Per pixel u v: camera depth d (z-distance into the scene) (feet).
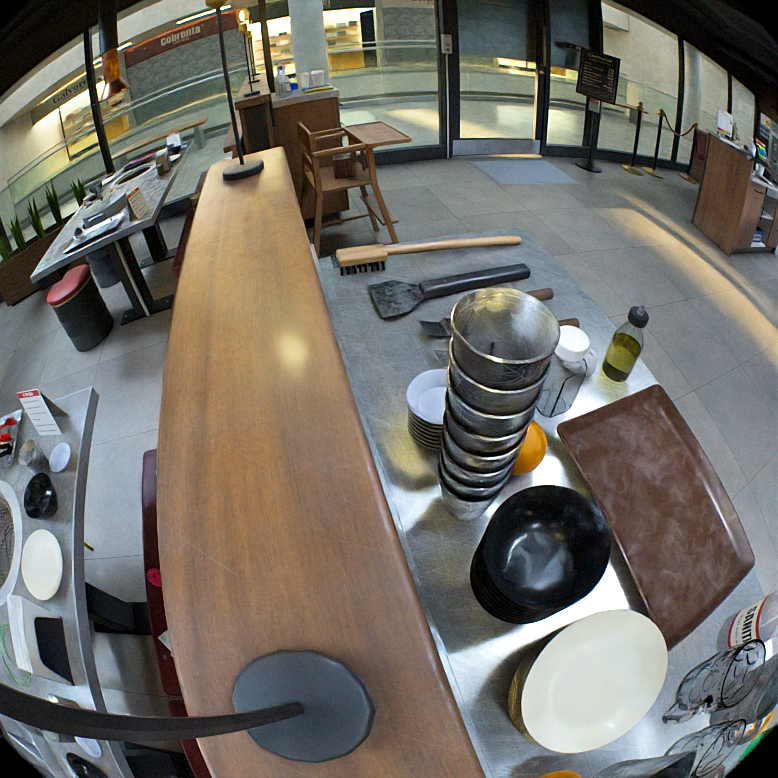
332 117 6.911
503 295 0.982
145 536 2.968
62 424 2.580
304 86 6.957
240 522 0.720
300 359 0.980
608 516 1.443
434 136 13.371
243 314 1.105
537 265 2.576
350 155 6.345
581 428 1.726
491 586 0.981
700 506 1.390
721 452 4.593
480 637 1.222
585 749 0.683
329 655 0.557
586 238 8.313
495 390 0.894
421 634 0.577
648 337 6.211
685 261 7.900
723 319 6.509
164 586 0.627
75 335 6.481
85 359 6.682
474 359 0.865
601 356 2.033
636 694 0.800
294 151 7.265
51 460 2.273
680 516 1.384
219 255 1.332
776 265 8.467
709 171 7.683
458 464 1.214
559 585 1.038
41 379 6.443
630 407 1.774
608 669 0.907
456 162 11.352
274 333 1.045
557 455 1.682
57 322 7.710
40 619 1.309
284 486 0.769
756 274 7.856
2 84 3.384
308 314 1.084
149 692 2.984
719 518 1.325
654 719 0.792
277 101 6.308
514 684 1.020
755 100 9.007
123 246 6.111
